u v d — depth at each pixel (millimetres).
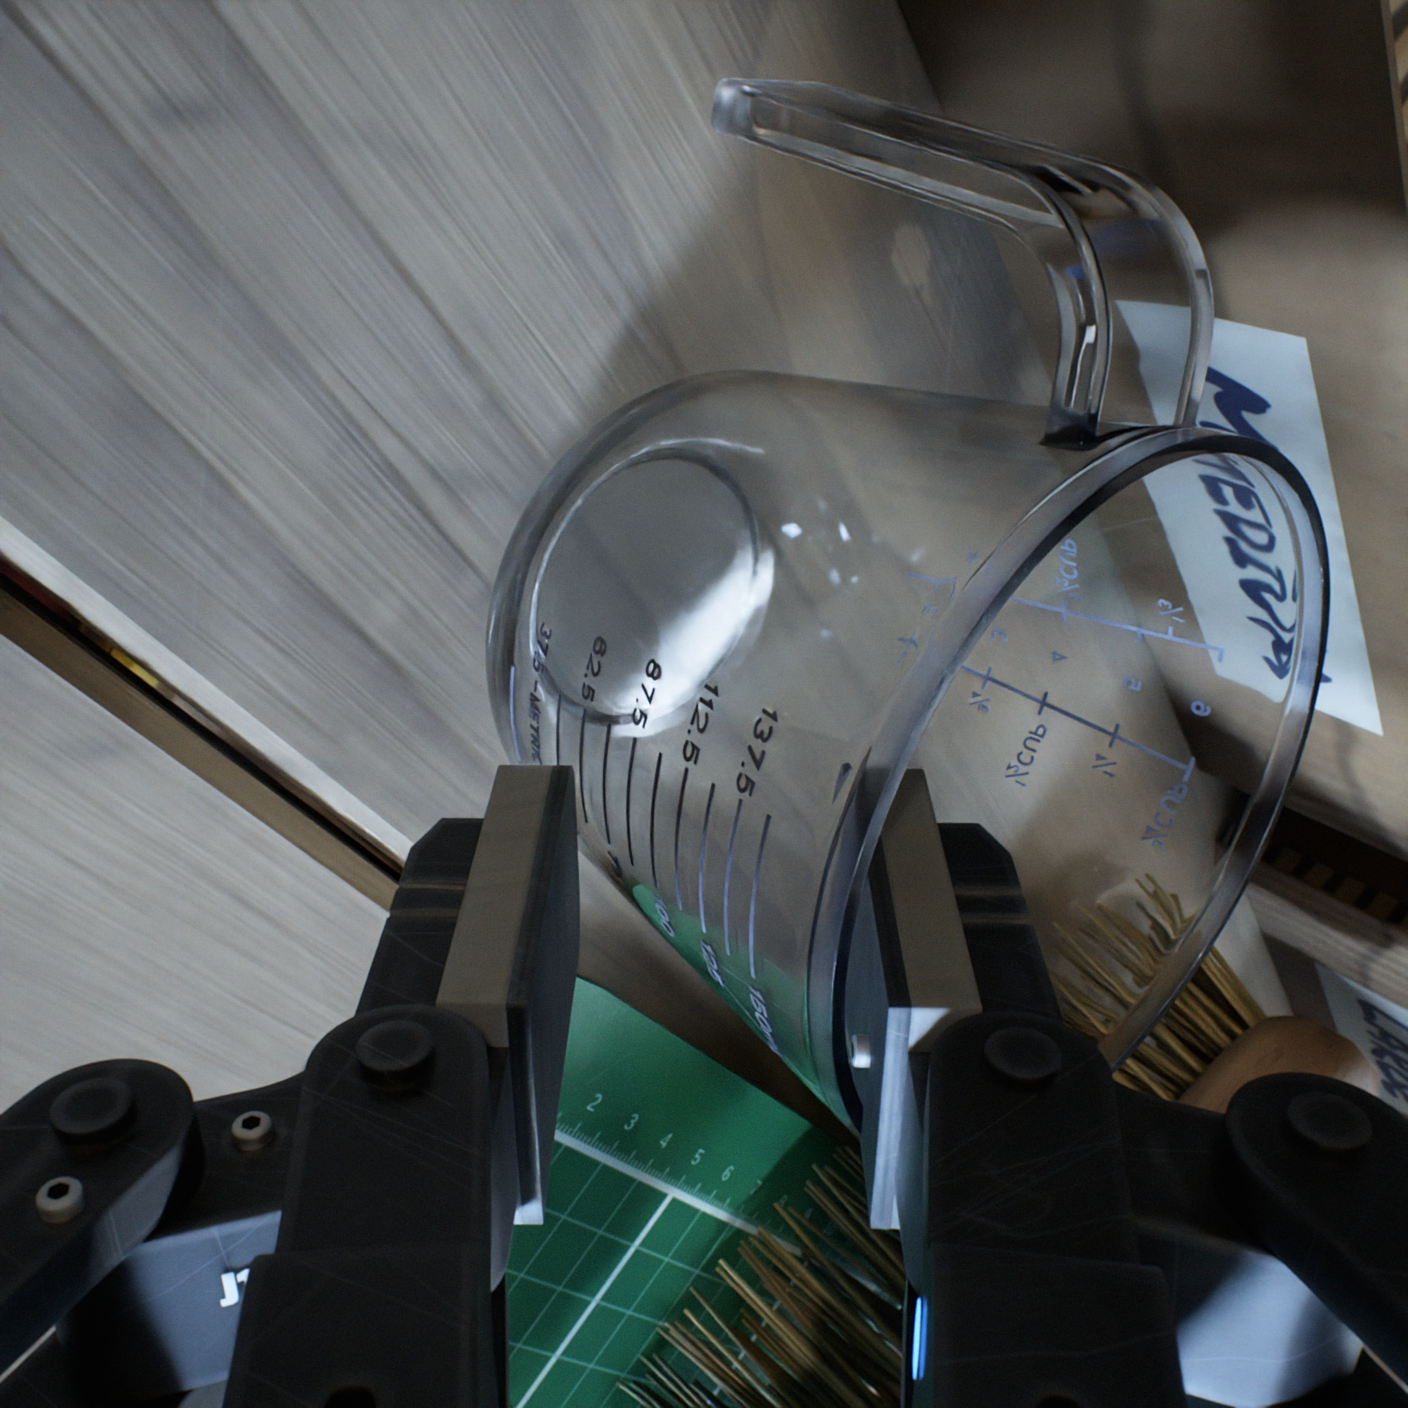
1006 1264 76
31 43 112
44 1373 98
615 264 156
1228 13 138
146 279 124
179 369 129
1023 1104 94
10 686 130
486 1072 96
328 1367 70
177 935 152
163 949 151
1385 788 249
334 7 126
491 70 138
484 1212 86
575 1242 212
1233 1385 95
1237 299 171
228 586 140
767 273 171
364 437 144
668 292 162
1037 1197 87
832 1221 261
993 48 163
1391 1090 391
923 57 173
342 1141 91
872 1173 113
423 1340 72
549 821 125
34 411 122
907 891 116
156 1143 90
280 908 159
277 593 144
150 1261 90
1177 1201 93
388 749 160
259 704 147
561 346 155
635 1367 236
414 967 114
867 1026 118
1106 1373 70
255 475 138
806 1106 247
